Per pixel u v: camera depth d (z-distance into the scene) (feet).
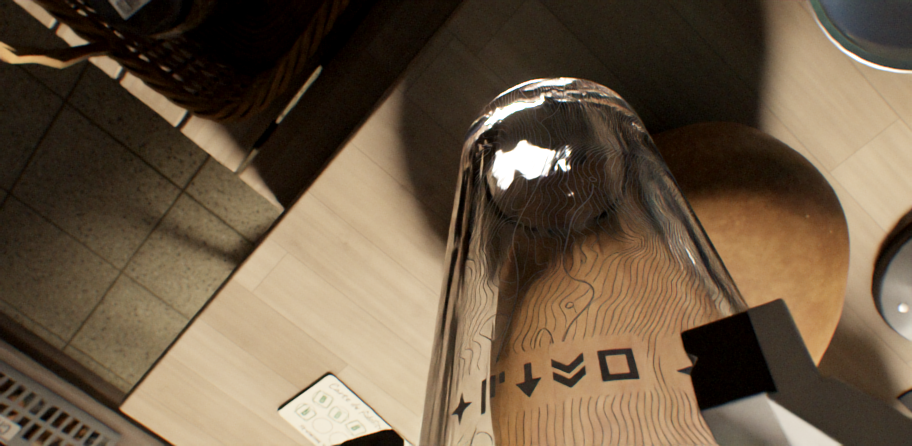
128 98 4.378
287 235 1.258
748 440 0.258
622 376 0.333
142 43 1.979
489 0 1.039
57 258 4.995
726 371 0.262
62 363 5.320
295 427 1.466
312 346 1.370
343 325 1.339
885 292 1.169
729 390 0.254
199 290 5.011
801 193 0.863
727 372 0.261
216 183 4.598
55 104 4.442
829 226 0.874
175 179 4.612
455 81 1.100
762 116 1.081
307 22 2.099
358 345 1.358
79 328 5.276
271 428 1.482
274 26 2.111
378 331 1.338
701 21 1.025
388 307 1.311
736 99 1.073
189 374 1.433
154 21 1.587
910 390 1.286
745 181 0.856
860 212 1.139
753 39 1.030
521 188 0.490
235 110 1.939
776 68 1.046
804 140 1.093
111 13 1.587
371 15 2.087
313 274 1.292
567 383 0.338
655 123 1.102
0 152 4.639
